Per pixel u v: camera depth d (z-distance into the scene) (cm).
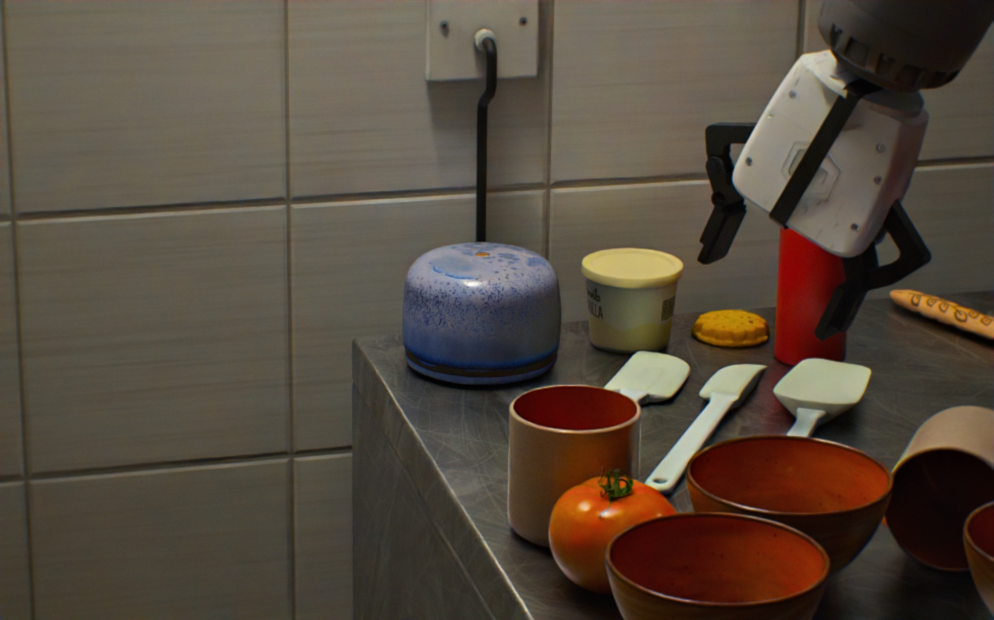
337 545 192.9
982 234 199.5
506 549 149.6
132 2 175.4
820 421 168.6
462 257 177.0
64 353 182.2
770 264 195.3
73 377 182.9
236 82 179.2
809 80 155.8
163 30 176.6
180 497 188.2
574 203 189.2
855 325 189.9
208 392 186.1
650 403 173.3
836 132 154.4
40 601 187.8
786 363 181.0
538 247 189.5
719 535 138.1
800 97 156.2
